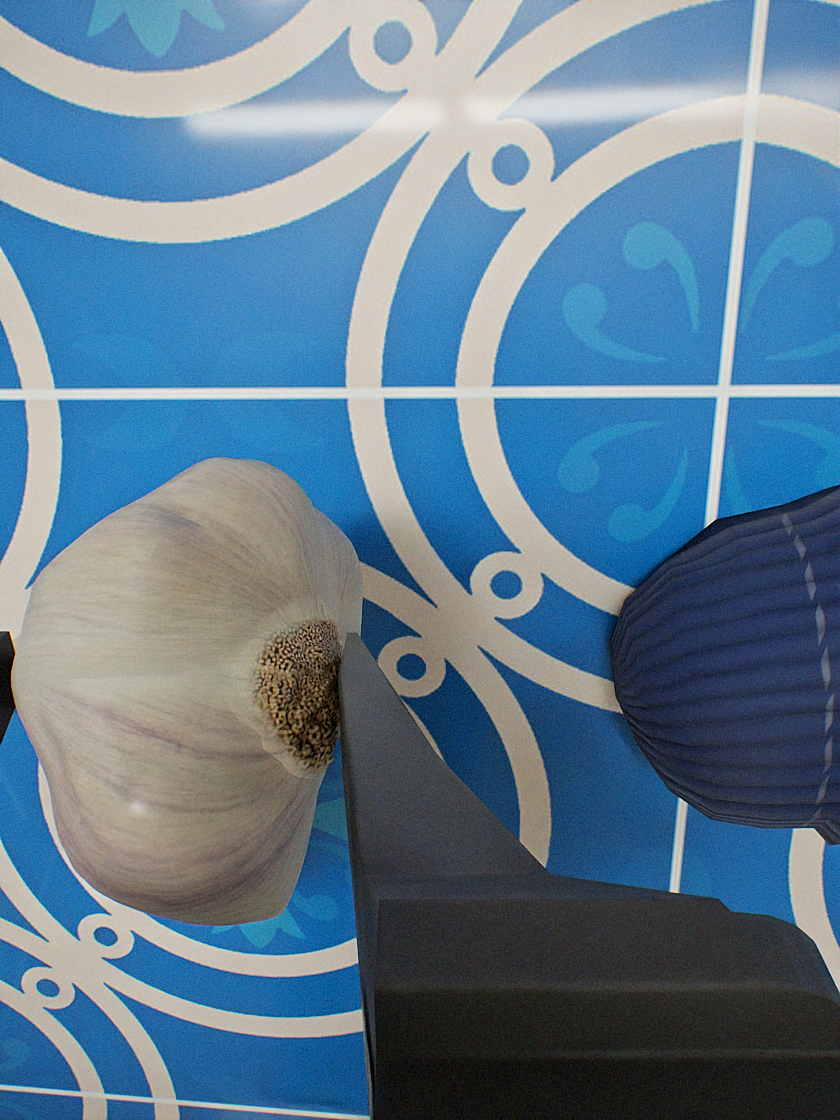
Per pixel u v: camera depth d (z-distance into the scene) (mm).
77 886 250
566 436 189
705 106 164
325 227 179
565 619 204
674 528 194
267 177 177
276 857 115
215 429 197
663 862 226
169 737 107
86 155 179
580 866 229
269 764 113
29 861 248
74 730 107
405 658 213
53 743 111
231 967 255
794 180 167
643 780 218
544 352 183
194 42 170
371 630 211
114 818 102
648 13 160
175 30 169
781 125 164
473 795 83
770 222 170
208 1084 273
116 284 188
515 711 215
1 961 264
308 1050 263
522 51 164
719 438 186
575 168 170
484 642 209
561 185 172
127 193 181
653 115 166
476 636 208
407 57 167
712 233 172
